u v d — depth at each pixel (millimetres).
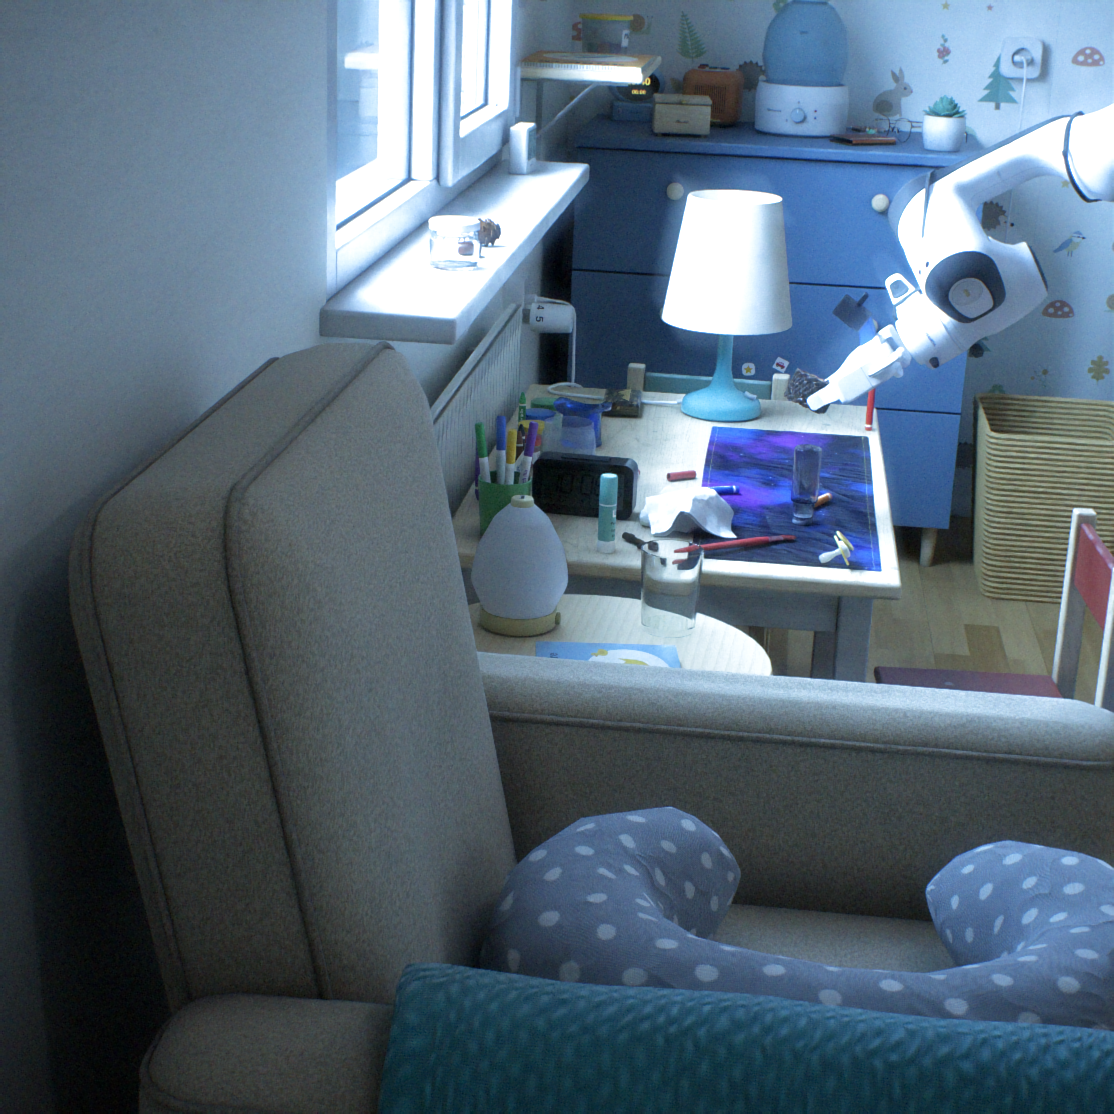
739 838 1771
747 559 2405
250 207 1782
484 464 2417
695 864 1581
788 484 2725
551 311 3283
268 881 1248
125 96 1425
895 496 4020
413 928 1368
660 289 3947
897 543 4244
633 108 4138
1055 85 4161
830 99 3959
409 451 1553
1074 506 3828
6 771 1292
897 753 1735
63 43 1297
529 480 2426
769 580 2357
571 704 1766
